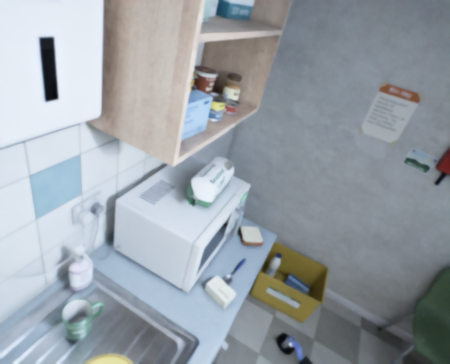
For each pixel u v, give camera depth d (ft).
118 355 2.796
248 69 3.776
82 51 1.929
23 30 1.556
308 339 6.629
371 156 5.826
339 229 6.800
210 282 3.607
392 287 6.823
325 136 6.057
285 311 6.932
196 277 3.575
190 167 4.249
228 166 3.854
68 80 1.934
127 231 3.490
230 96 3.756
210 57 3.933
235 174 7.435
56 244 3.066
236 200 3.883
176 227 3.220
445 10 4.479
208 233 3.268
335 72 5.486
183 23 1.876
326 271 7.156
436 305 6.174
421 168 5.515
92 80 2.109
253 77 3.791
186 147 2.634
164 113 2.238
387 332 7.292
